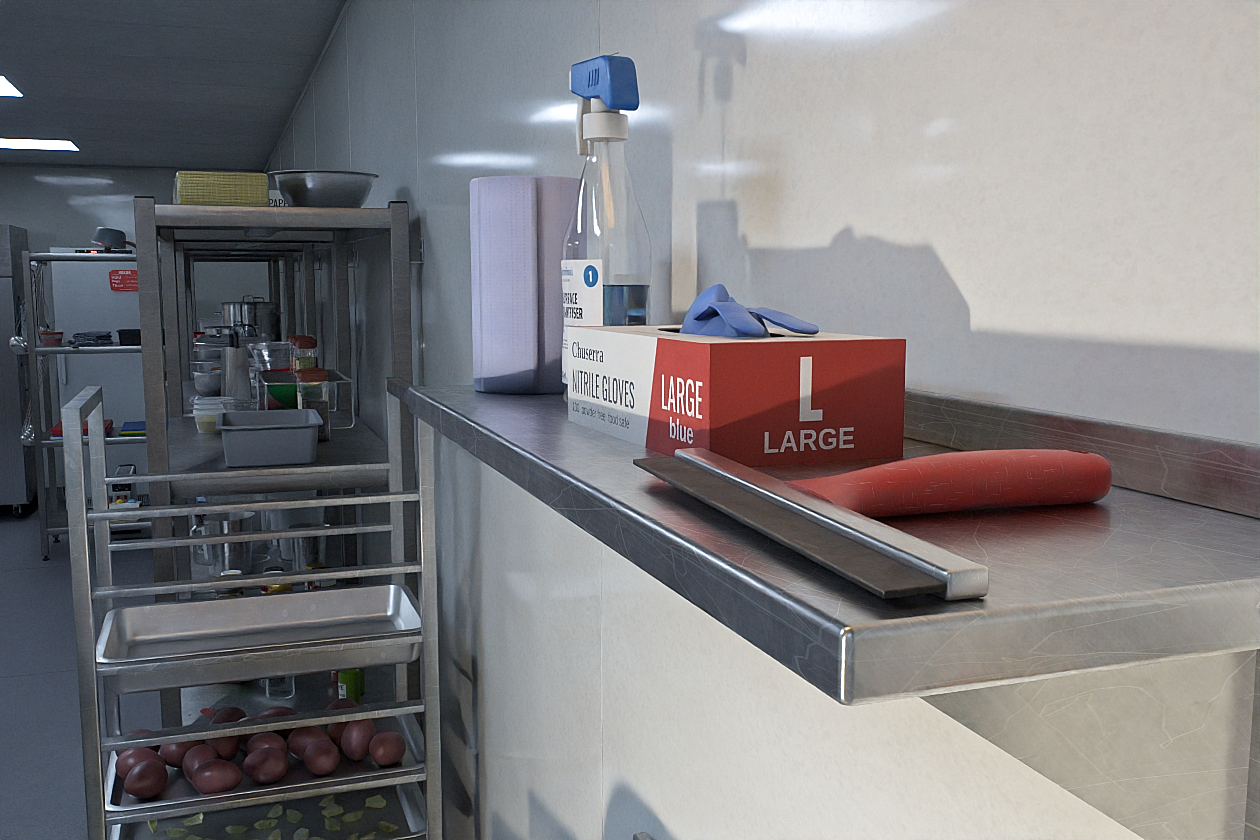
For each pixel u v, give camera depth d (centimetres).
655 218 115.4
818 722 87.9
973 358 68.0
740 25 95.4
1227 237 50.7
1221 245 51.0
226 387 354.5
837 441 63.6
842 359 63.2
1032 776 64.6
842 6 80.1
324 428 285.3
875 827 80.7
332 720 190.1
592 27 130.9
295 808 217.9
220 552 366.6
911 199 73.3
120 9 360.4
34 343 669.2
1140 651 37.3
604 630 136.8
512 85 166.4
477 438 79.8
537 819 171.2
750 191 95.0
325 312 458.4
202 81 492.8
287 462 249.8
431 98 225.9
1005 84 64.2
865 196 78.4
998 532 46.0
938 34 69.9
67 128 647.7
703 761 109.7
